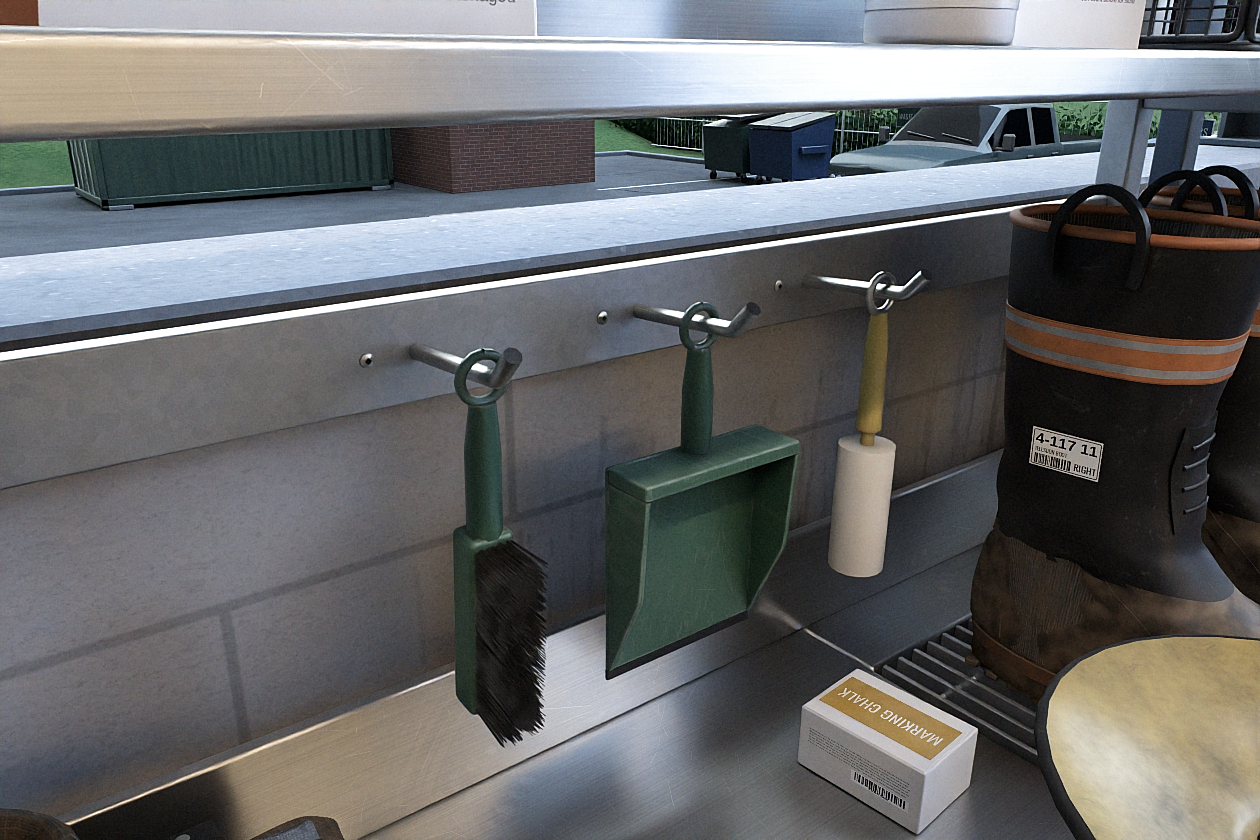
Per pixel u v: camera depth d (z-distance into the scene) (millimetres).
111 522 536
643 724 763
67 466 459
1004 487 767
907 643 871
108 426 465
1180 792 415
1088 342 670
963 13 440
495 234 747
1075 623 746
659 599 656
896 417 961
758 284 706
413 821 665
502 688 536
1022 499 749
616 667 651
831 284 711
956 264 848
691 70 291
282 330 503
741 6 631
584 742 743
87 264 633
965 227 841
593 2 564
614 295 628
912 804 650
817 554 873
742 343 800
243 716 618
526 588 509
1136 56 441
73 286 571
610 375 724
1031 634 775
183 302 534
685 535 654
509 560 515
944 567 1002
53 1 260
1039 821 667
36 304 529
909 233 796
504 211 862
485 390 660
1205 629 678
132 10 271
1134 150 949
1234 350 651
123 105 204
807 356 854
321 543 617
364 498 627
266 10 289
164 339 469
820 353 863
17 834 439
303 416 523
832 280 711
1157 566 692
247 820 592
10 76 191
